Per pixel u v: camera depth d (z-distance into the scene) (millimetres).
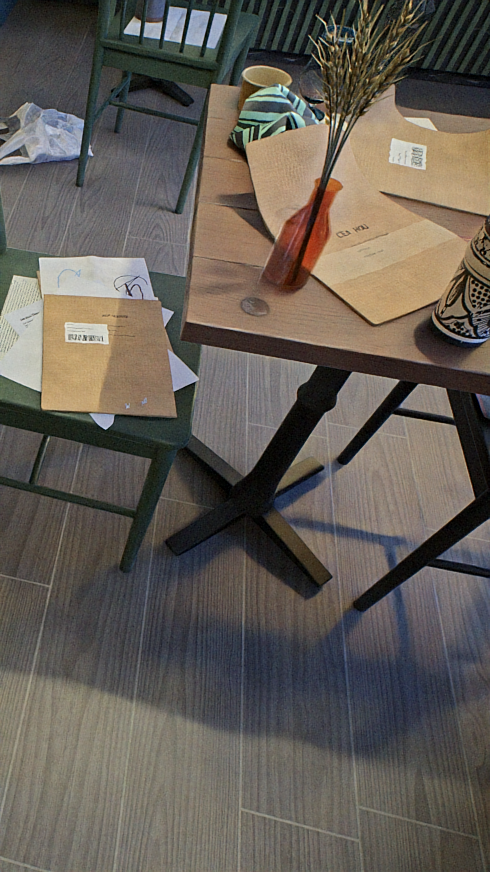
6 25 3066
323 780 1092
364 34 560
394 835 1044
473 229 797
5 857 1017
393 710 1164
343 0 2601
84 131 2068
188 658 1216
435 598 1300
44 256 1223
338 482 1471
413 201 833
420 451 1531
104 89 2671
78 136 2318
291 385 1656
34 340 1075
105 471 1479
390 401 1316
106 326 1091
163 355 1052
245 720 1149
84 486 1452
